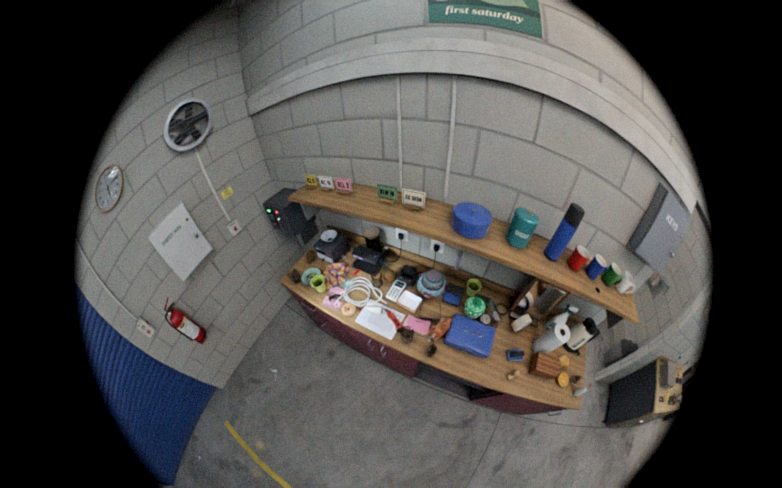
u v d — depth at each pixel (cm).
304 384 158.8
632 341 104.1
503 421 125.6
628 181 31.7
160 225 59.7
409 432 130.5
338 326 134.1
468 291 113.1
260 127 105.2
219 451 86.2
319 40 45.1
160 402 58.1
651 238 29.0
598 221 52.8
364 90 65.0
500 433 118.3
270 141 113.1
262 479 80.6
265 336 190.6
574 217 48.7
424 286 109.1
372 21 34.1
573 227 50.9
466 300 105.0
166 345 77.7
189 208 85.9
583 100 25.2
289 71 62.9
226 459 82.5
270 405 140.1
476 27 25.8
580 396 62.2
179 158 61.6
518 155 58.8
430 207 90.3
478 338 89.9
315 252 146.2
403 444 123.1
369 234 124.5
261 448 106.4
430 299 115.9
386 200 93.1
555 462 76.8
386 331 104.0
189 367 100.7
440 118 63.4
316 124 89.1
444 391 153.3
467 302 101.7
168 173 58.1
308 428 129.9
